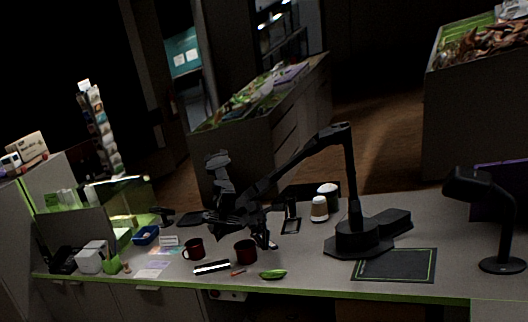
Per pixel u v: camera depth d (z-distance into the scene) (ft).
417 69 19.140
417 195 4.995
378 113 16.631
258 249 5.316
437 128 10.021
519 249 3.663
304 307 5.966
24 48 22.502
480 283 3.499
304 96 14.656
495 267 3.541
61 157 8.333
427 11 17.890
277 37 28.065
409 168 11.820
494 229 3.995
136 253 6.690
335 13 19.671
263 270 4.858
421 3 17.854
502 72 8.862
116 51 19.295
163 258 6.150
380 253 4.271
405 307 4.395
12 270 7.537
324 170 13.936
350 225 4.421
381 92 18.801
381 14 18.773
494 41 9.163
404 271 3.942
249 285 4.704
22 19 21.457
